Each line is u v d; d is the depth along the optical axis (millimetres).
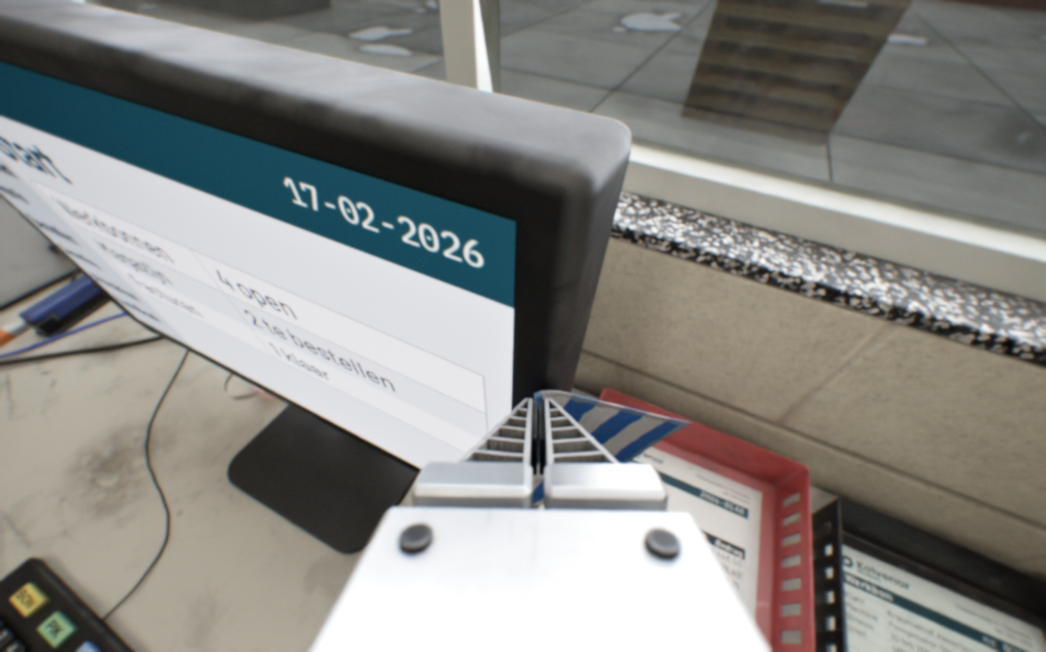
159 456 480
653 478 83
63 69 152
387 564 61
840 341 347
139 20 159
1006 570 385
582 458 103
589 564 61
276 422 504
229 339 327
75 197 249
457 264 128
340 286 175
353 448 485
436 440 269
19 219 636
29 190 283
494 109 112
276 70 126
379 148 109
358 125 108
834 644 348
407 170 110
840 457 445
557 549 64
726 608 53
